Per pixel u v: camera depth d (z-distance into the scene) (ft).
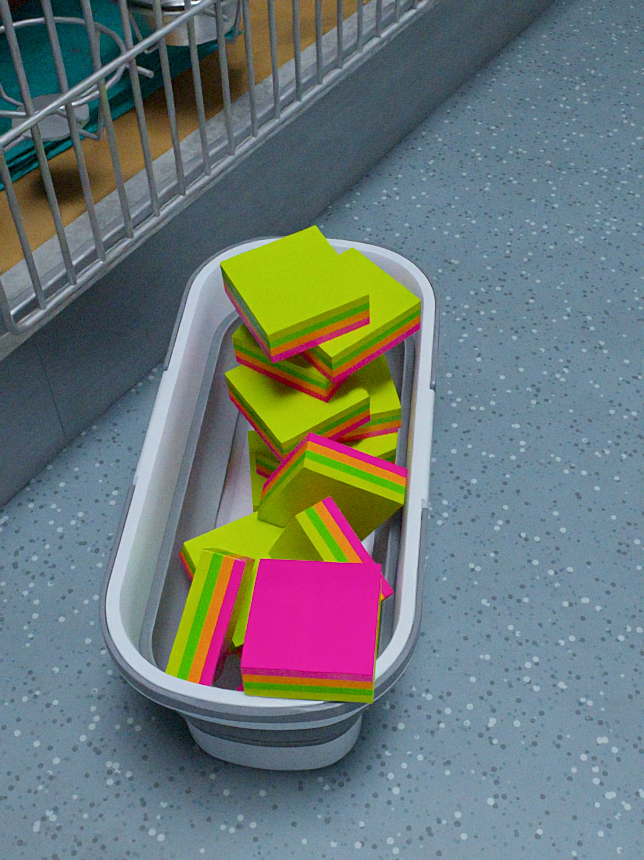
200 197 3.304
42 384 3.064
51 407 3.146
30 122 2.264
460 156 4.194
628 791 2.590
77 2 3.450
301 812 2.573
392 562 2.515
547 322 3.608
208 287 2.901
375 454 2.745
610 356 3.505
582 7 4.900
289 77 3.273
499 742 2.677
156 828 2.554
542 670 2.800
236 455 3.126
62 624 2.910
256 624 2.121
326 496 2.458
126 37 2.422
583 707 2.732
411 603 2.244
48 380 3.082
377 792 2.602
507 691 2.764
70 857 2.512
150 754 2.672
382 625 2.410
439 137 4.275
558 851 2.503
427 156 4.197
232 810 2.579
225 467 2.961
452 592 2.954
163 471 2.544
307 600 2.160
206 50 3.352
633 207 3.983
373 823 2.554
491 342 3.553
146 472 2.473
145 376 3.482
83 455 3.280
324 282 2.466
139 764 2.656
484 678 2.789
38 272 2.731
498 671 2.801
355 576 2.200
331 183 3.948
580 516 3.107
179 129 3.109
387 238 3.892
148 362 3.467
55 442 3.238
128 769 2.648
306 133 3.651
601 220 3.938
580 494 3.156
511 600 2.935
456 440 3.293
